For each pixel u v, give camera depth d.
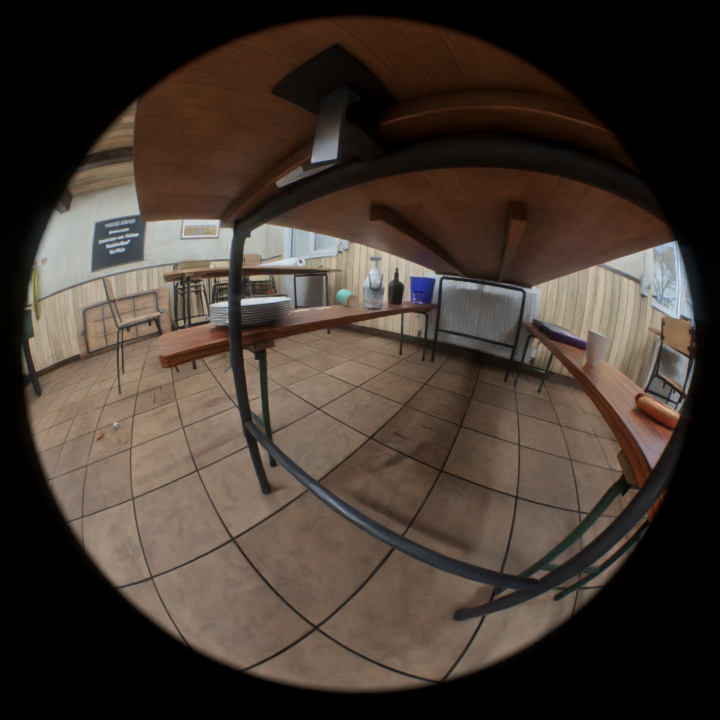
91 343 1.086
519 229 0.204
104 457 0.290
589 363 0.312
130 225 1.211
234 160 0.122
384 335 2.234
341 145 0.071
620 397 0.147
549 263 0.379
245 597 0.163
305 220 0.382
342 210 0.328
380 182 0.210
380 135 0.095
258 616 0.126
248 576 0.220
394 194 0.245
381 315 0.858
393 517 0.434
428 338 1.928
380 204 0.291
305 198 0.172
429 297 1.496
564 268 0.358
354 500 0.490
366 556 0.323
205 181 0.142
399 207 0.296
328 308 0.873
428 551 0.163
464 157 0.079
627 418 0.096
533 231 0.236
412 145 0.090
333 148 0.072
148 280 1.812
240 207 0.221
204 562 0.206
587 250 0.183
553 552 0.111
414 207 0.287
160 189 0.110
